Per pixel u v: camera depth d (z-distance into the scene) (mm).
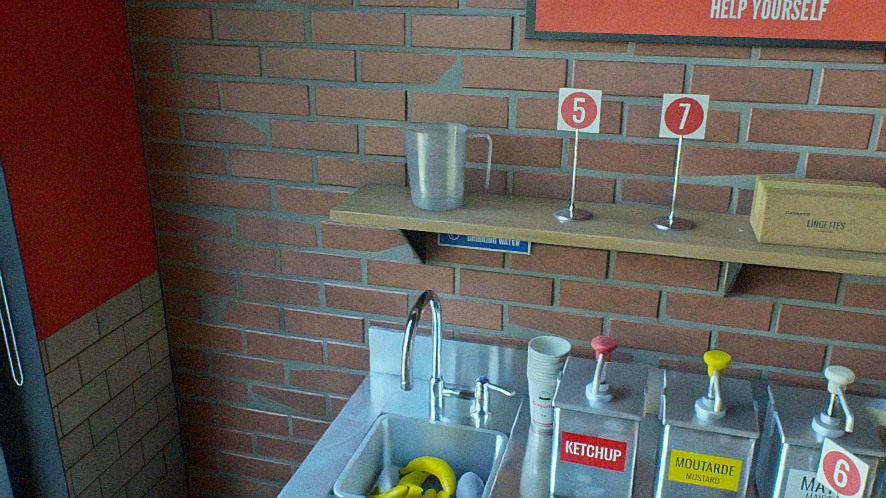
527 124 1518
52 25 1481
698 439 1262
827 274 1458
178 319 1930
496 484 1412
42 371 1549
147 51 1694
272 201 1739
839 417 1222
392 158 1624
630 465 1313
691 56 1395
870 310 1463
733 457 1256
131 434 1850
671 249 1317
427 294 1478
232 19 1613
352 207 1487
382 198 1543
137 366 1844
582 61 1450
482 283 1662
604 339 1294
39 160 1484
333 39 1567
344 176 1665
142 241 1813
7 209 1430
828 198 1258
